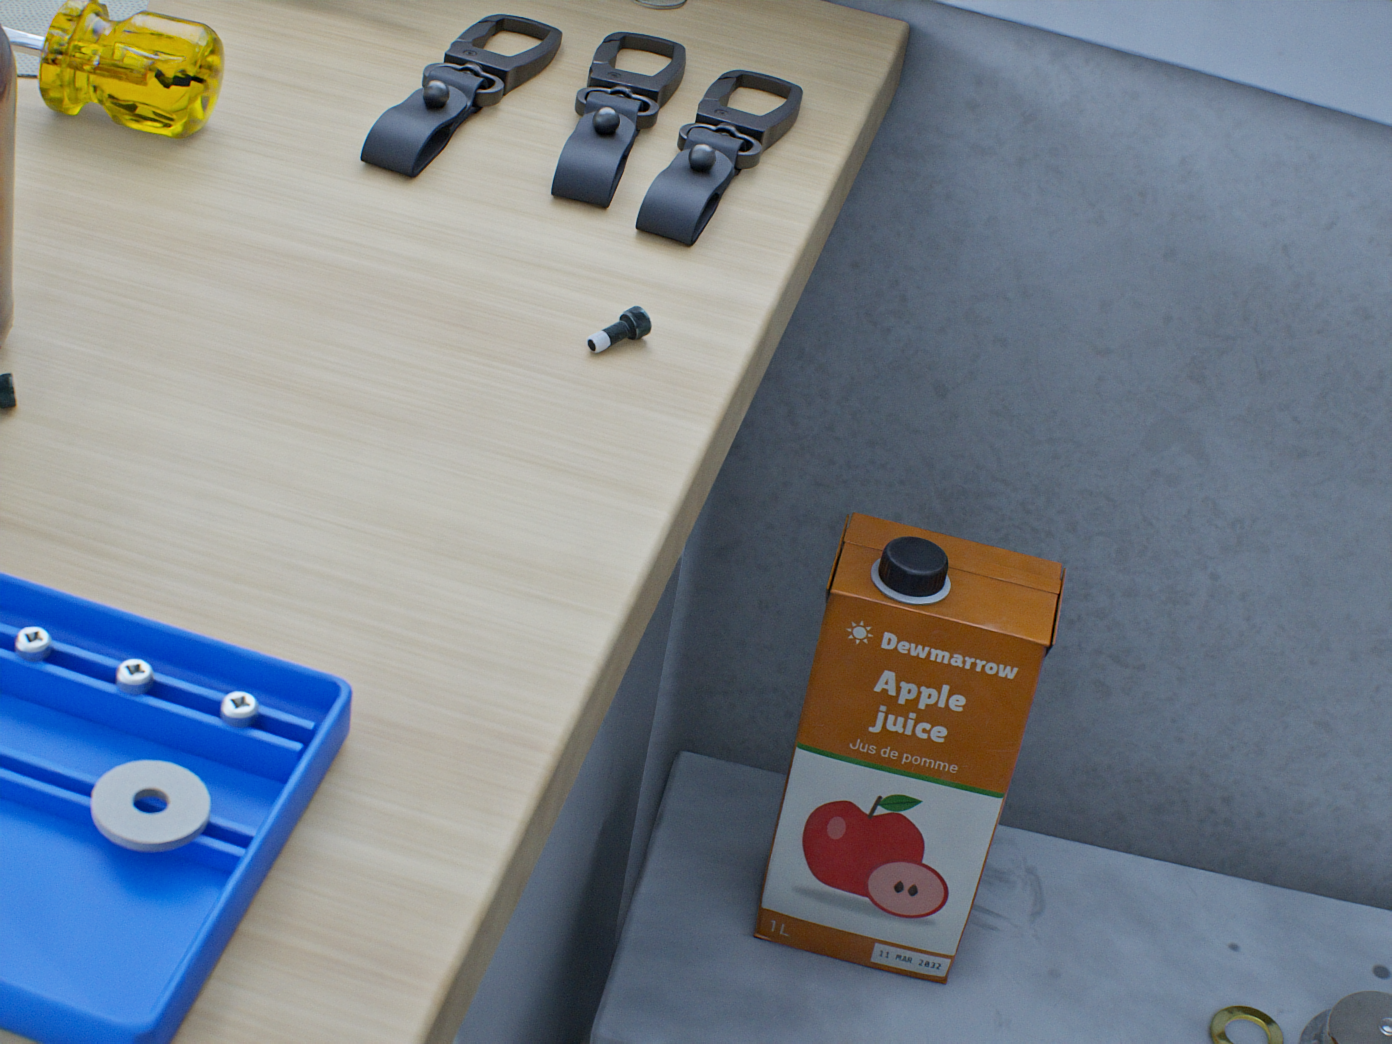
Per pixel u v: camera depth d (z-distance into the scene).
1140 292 1.079
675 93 0.950
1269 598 1.143
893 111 1.064
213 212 0.830
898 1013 1.082
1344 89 0.993
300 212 0.838
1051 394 1.116
